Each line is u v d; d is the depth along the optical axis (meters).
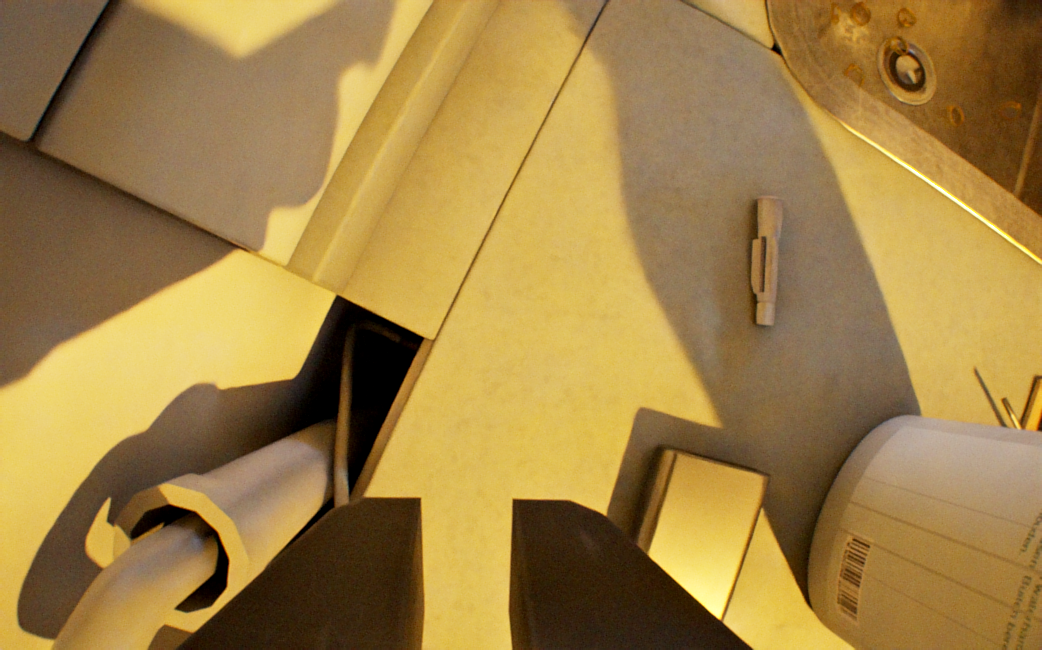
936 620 0.194
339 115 0.209
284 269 0.237
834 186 0.307
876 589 0.233
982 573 0.180
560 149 0.295
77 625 0.123
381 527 0.101
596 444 0.291
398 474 0.283
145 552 0.145
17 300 0.101
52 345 0.118
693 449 0.295
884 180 0.310
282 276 0.254
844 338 0.304
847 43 0.557
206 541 0.174
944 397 0.308
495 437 0.287
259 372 0.280
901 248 0.309
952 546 0.200
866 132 0.307
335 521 0.102
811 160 0.306
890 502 0.246
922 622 0.201
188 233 0.161
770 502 0.297
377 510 0.106
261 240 0.195
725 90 0.304
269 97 0.154
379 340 0.601
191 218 0.145
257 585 0.083
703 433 0.296
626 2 0.301
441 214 0.289
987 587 0.176
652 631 0.079
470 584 0.284
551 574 0.091
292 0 0.138
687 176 0.300
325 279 0.243
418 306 0.287
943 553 0.202
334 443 0.336
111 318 0.139
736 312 0.299
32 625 0.148
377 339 0.586
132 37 0.092
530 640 0.077
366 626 0.077
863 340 0.305
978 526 0.192
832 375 0.302
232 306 0.215
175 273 0.163
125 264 0.136
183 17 0.102
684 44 0.303
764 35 0.307
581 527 0.105
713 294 0.299
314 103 0.184
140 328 0.156
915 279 0.309
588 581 0.090
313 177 0.215
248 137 0.154
